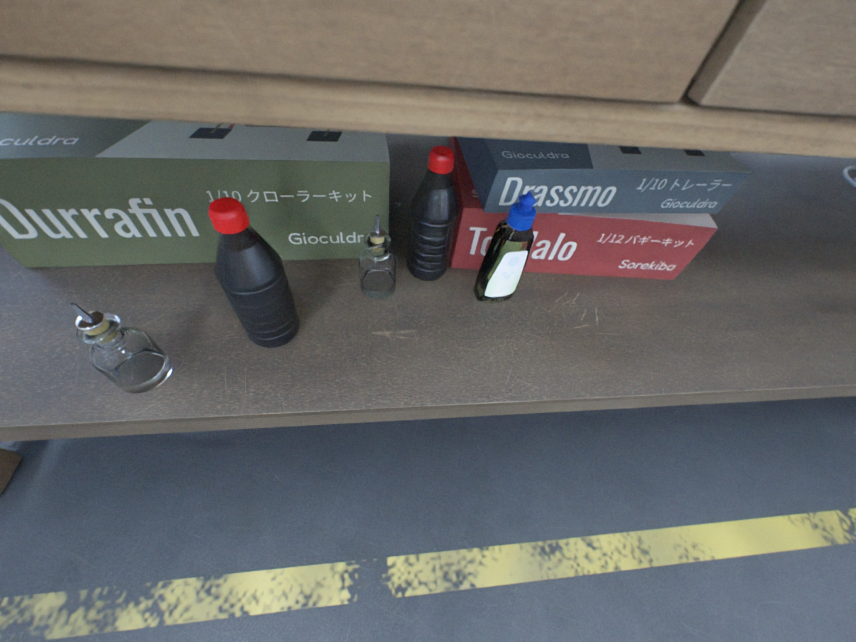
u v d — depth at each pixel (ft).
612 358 1.691
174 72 0.485
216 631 1.576
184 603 1.621
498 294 1.755
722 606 1.814
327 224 1.732
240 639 1.568
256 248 1.188
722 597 1.837
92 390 1.359
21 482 1.847
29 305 1.559
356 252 1.903
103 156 1.351
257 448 2.061
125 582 1.647
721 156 1.729
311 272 1.841
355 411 1.428
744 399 1.798
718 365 1.728
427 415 1.574
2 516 1.752
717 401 1.784
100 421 1.294
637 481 2.157
